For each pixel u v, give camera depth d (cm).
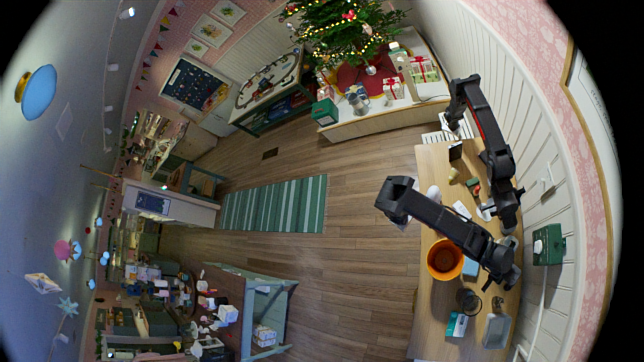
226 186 367.0
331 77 194.7
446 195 67.3
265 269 249.9
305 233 222.1
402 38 151.3
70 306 81.4
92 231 371.8
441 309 58.4
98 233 502.8
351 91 170.5
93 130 174.2
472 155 60.9
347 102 185.4
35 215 60.8
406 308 136.6
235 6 151.4
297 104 255.5
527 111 27.2
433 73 116.7
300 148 258.2
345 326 166.1
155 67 235.5
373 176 184.0
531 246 36.2
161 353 353.4
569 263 13.2
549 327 14.8
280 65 236.2
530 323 25.8
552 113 14.5
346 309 170.5
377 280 159.6
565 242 15.5
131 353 565.4
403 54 90.4
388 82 138.9
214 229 362.2
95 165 259.4
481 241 33.2
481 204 56.3
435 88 124.6
